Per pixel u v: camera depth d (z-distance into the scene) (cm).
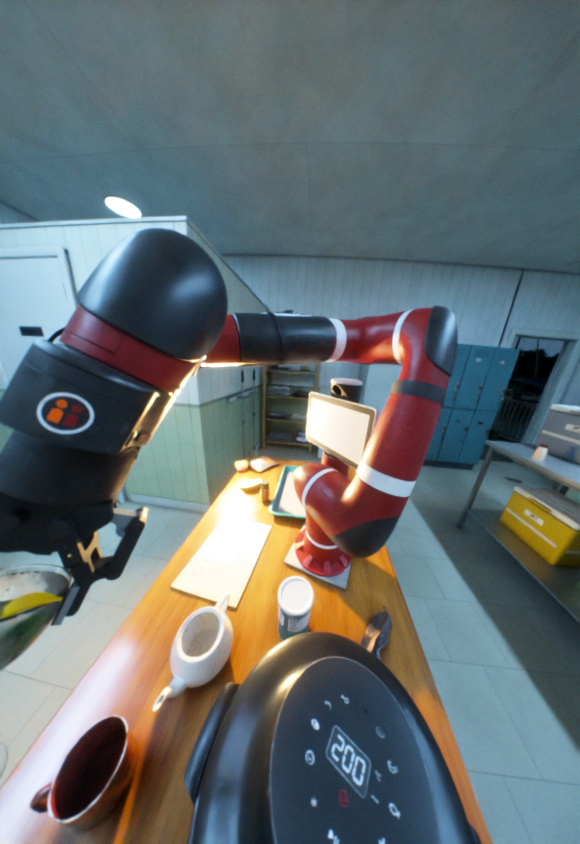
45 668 80.2
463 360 247.3
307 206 178.7
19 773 26.9
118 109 109.0
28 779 26.6
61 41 82.6
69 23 77.6
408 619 51.1
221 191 166.6
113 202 178.8
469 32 75.0
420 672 41.4
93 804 22.2
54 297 129.3
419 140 117.2
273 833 12.1
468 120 104.5
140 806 25.8
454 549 157.4
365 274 265.4
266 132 119.3
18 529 13.2
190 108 108.1
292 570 62.6
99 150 133.0
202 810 16.9
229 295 175.2
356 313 281.8
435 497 225.5
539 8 67.4
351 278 268.5
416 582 130.4
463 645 98.7
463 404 264.3
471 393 258.8
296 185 157.0
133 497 182.2
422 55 82.7
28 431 9.5
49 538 13.5
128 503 182.5
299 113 108.4
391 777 14.3
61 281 125.6
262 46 83.6
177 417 152.1
